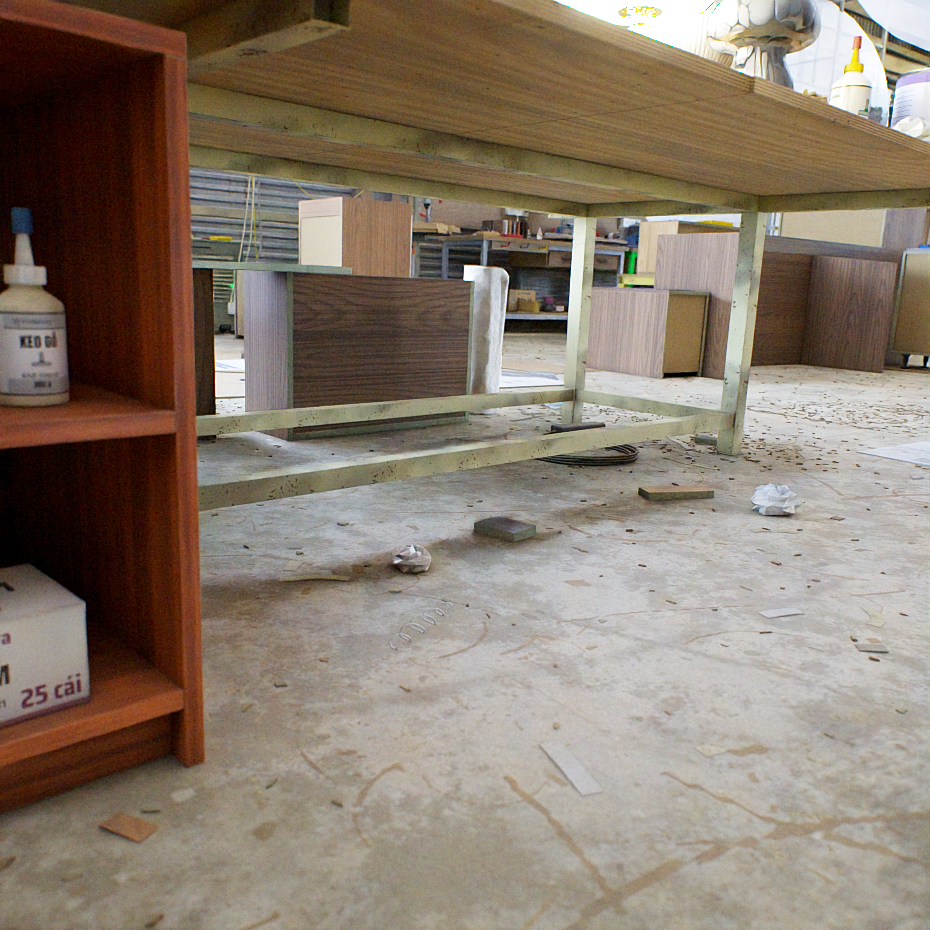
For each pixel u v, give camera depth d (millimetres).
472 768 799
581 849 691
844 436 2829
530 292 8232
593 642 1096
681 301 4409
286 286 2251
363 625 1118
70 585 958
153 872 643
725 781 796
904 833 731
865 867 685
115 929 587
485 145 1580
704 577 1365
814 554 1513
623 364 4616
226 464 2019
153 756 787
